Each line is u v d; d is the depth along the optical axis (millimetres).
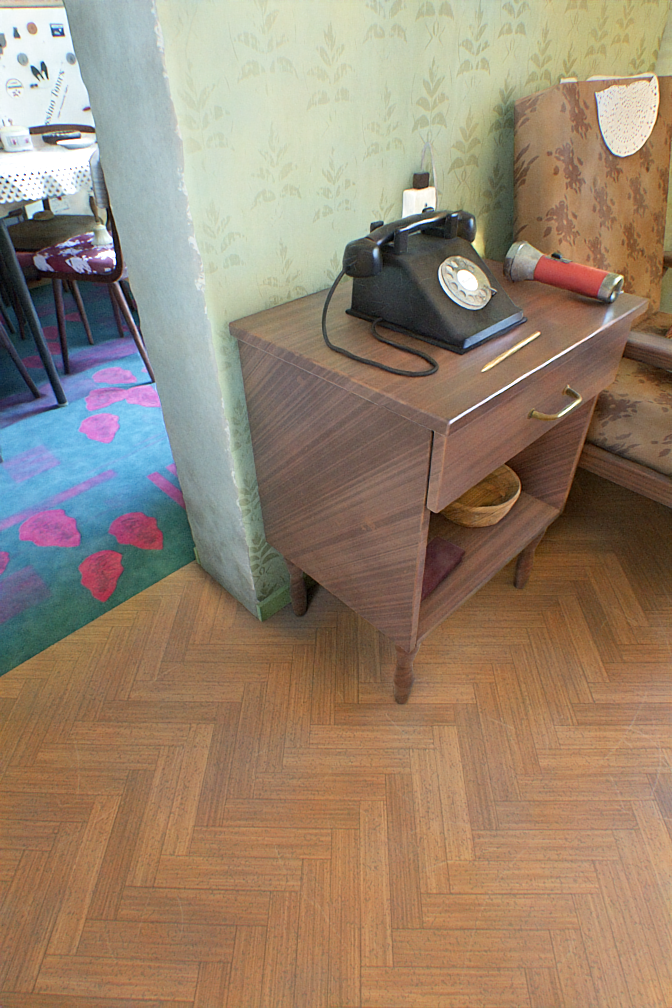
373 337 774
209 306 810
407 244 743
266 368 833
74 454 1779
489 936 792
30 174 1553
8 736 1049
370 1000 740
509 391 665
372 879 854
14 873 868
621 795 938
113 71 700
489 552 1065
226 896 840
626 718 1046
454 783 964
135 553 1421
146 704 1097
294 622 1246
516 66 1027
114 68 695
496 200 1171
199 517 1231
